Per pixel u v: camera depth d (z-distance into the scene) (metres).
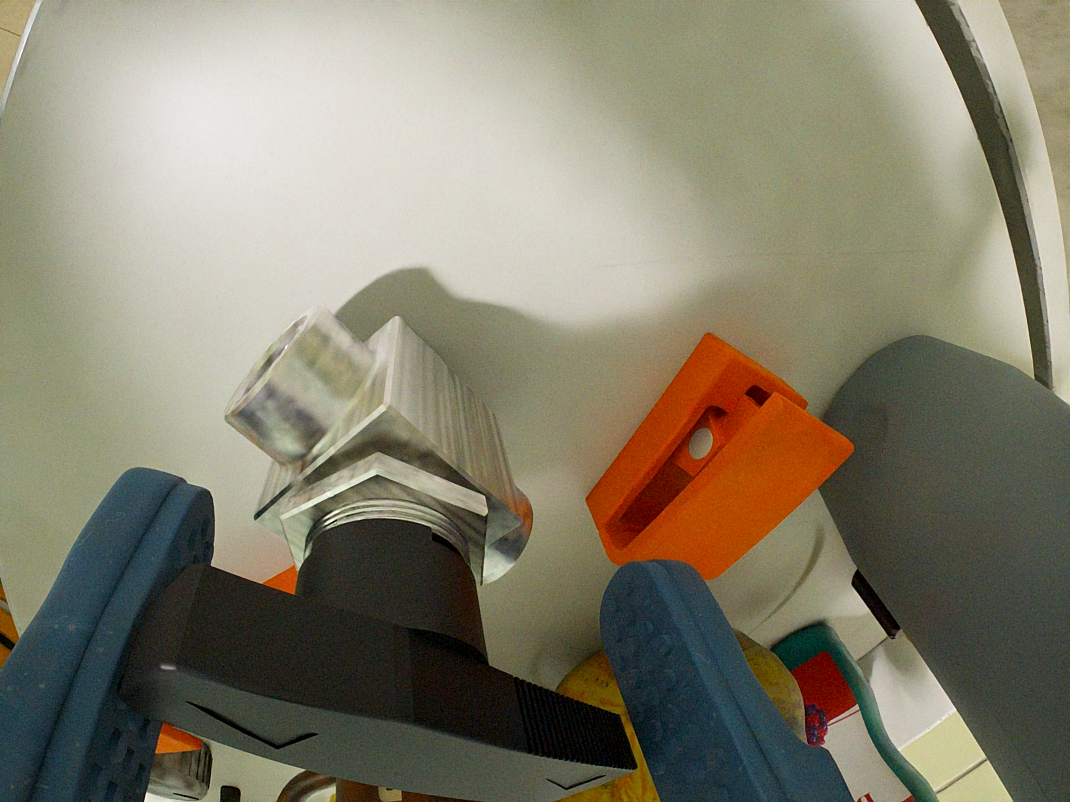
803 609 0.196
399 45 0.056
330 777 0.147
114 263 0.061
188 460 0.086
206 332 0.073
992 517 0.067
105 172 0.052
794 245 0.090
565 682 0.140
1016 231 0.120
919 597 0.081
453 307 0.083
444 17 0.055
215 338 0.074
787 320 0.100
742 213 0.084
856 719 0.165
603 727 0.054
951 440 0.080
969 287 0.108
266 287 0.072
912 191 0.087
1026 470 0.065
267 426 0.051
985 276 0.107
